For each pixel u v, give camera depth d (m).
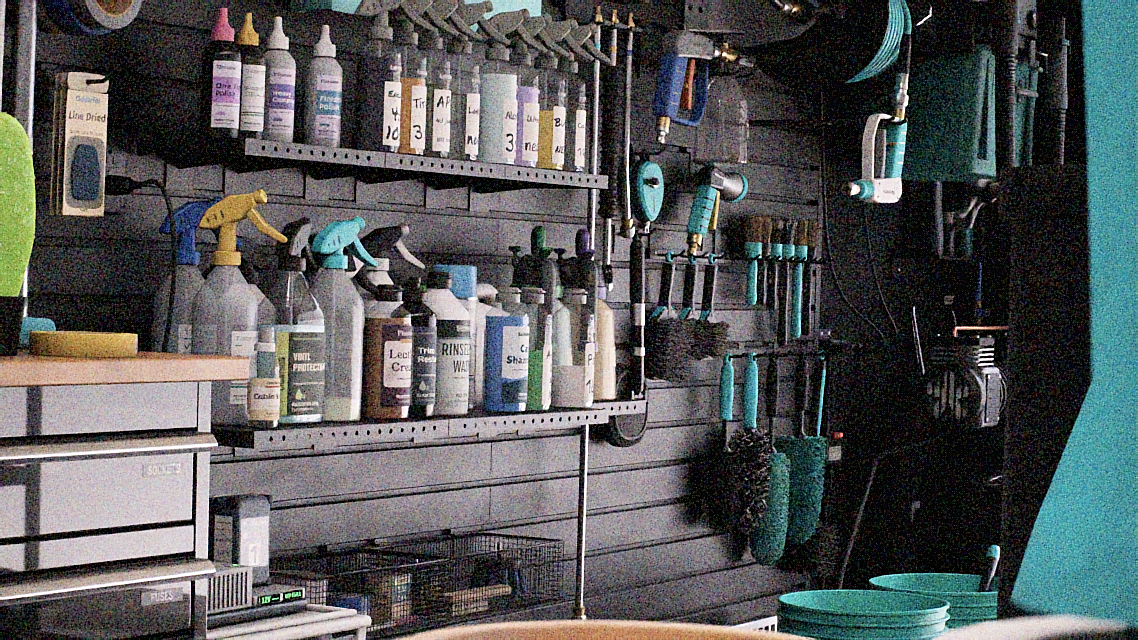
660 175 4.174
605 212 3.976
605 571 4.117
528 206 3.865
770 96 4.636
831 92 4.557
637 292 4.088
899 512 5.318
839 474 5.020
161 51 3.063
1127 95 0.217
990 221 5.628
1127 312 0.218
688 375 4.366
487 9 3.419
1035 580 0.220
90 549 2.297
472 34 3.372
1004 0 4.731
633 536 4.201
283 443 2.867
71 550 2.273
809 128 4.796
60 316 2.910
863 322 5.107
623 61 4.153
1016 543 0.760
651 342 4.189
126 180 2.947
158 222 3.069
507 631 0.508
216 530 2.727
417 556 3.424
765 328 4.642
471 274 3.432
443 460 3.667
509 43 3.433
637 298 4.088
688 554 4.387
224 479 3.201
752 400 4.473
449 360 3.240
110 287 2.990
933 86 4.803
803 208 4.780
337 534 3.430
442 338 3.236
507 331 3.362
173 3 3.080
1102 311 0.222
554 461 3.957
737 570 4.567
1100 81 0.221
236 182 3.204
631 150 4.156
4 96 2.811
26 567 2.218
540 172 3.545
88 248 2.952
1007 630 0.238
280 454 3.331
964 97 4.773
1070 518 0.218
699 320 4.279
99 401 2.306
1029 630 0.238
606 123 3.977
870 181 4.246
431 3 3.304
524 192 3.853
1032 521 0.751
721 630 0.511
